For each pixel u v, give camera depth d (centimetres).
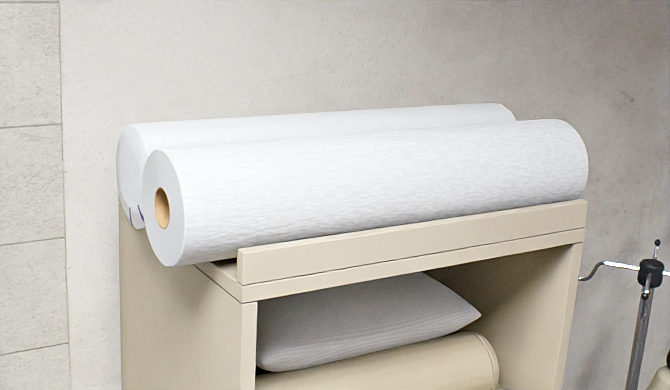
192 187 85.1
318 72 130.1
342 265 92.8
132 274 115.2
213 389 95.9
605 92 164.0
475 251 102.5
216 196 86.1
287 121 107.6
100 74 112.9
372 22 132.8
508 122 112.3
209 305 94.4
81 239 117.4
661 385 144.1
